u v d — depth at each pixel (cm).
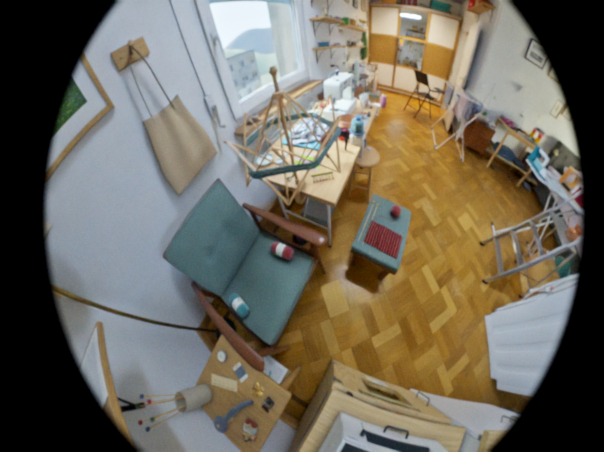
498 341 51.6
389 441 19.6
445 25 160.0
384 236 97.4
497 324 57.9
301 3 85.4
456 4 123.1
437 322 86.1
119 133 30.1
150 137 41.8
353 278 119.6
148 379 27.8
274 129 128.2
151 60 30.1
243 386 44.5
